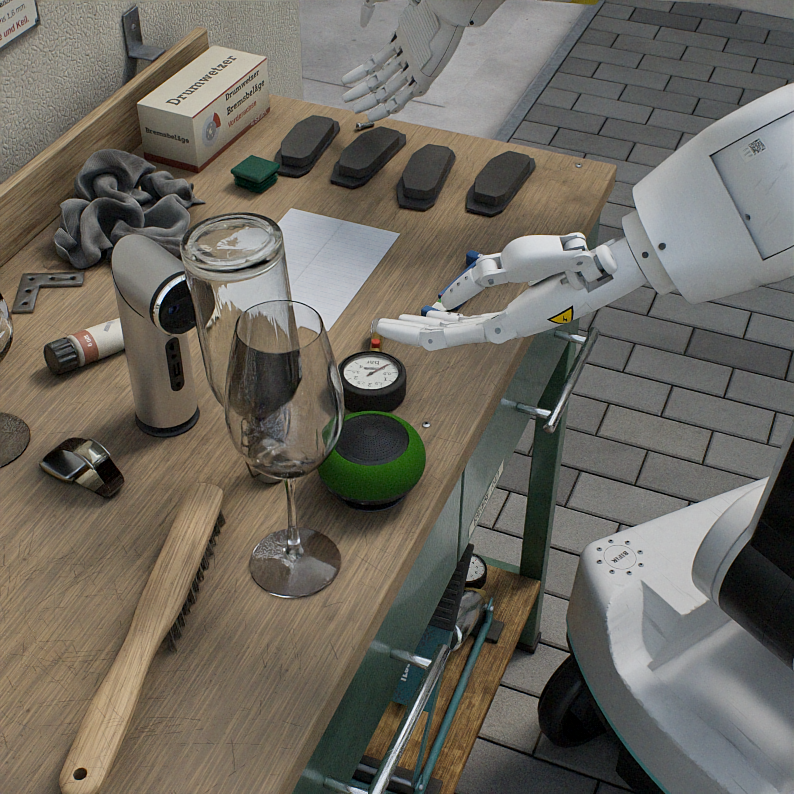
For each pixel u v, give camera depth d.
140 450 1.044
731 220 0.706
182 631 0.901
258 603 0.921
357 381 1.079
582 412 2.367
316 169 1.389
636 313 2.609
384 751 1.608
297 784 0.855
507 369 1.130
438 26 1.294
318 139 1.406
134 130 1.408
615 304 2.626
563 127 3.202
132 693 0.812
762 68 3.456
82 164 1.329
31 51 1.276
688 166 0.713
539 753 1.804
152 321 0.946
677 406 2.381
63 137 1.300
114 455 1.039
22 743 0.829
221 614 0.913
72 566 0.947
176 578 0.895
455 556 1.146
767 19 3.697
